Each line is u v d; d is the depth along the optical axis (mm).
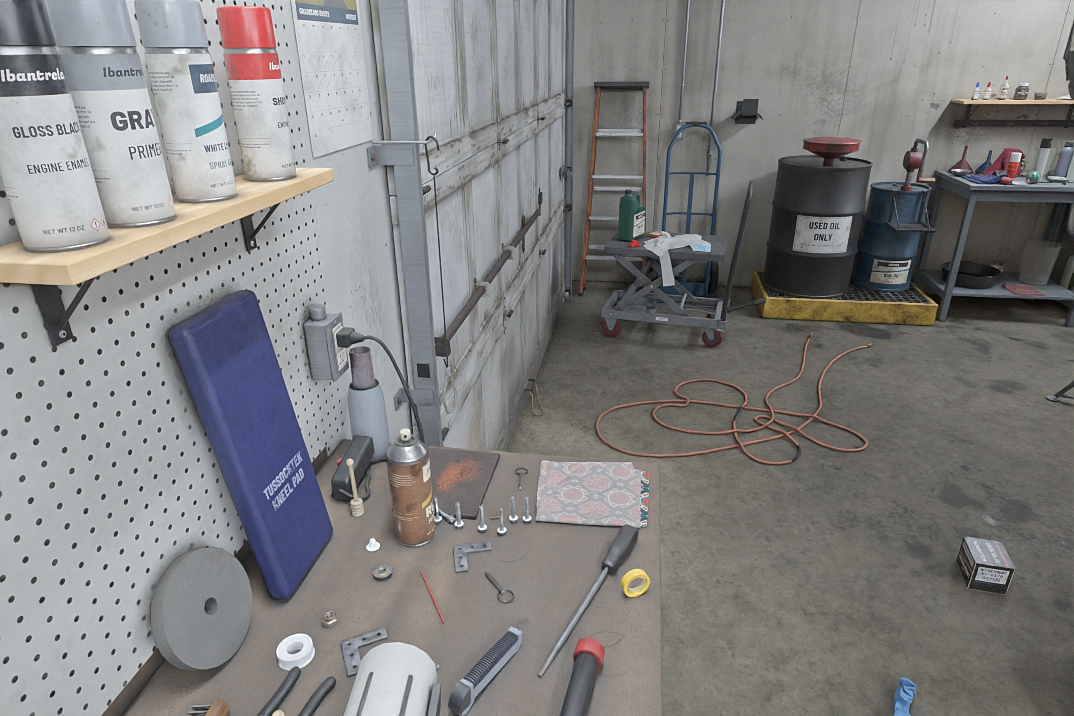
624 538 1056
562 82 4221
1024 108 4384
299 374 1151
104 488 738
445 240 1949
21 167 547
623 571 1026
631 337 4292
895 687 1918
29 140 542
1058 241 4645
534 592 988
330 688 836
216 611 877
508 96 2694
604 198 5065
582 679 810
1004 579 2213
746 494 2760
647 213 5058
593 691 834
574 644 901
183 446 864
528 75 3100
